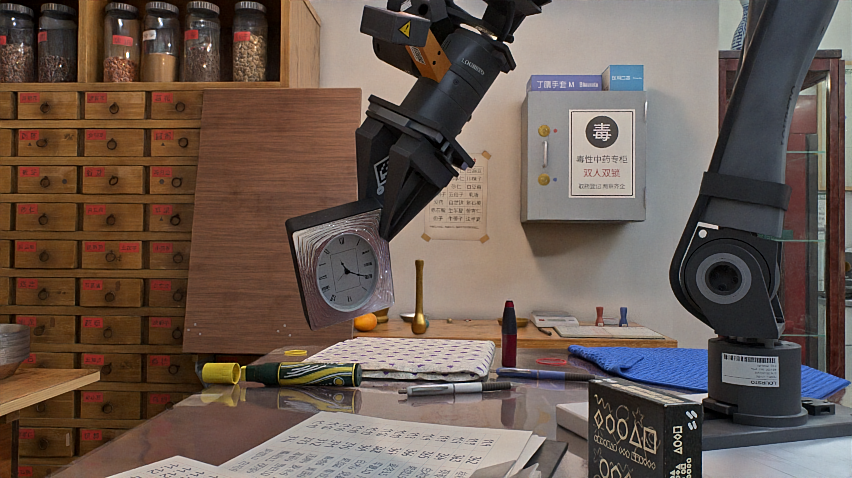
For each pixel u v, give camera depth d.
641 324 2.193
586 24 2.215
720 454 0.432
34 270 1.885
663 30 2.203
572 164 1.990
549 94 1.997
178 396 1.856
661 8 2.204
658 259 2.193
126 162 1.876
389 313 2.234
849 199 4.071
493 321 2.162
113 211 1.876
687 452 0.276
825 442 0.460
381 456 0.454
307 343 1.700
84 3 1.890
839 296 2.175
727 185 0.477
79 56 1.889
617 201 1.983
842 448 0.447
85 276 1.877
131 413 1.866
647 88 2.203
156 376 1.857
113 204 1.877
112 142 1.879
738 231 0.481
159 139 1.872
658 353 0.941
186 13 2.129
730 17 4.121
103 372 1.864
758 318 0.461
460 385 0.683
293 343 1.702
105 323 1.869
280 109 1.822
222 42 2.258
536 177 1.996
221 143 1.812
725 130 0.470
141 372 1.871
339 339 1.698
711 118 2.191
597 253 2.203
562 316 2.059
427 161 0.594
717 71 2.192
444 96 0.600
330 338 1.700
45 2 2.041
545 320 2.018
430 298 2.228
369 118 0.621
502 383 0.697
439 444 0.483
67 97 1.883
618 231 2.201
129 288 1.861
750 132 0.476
